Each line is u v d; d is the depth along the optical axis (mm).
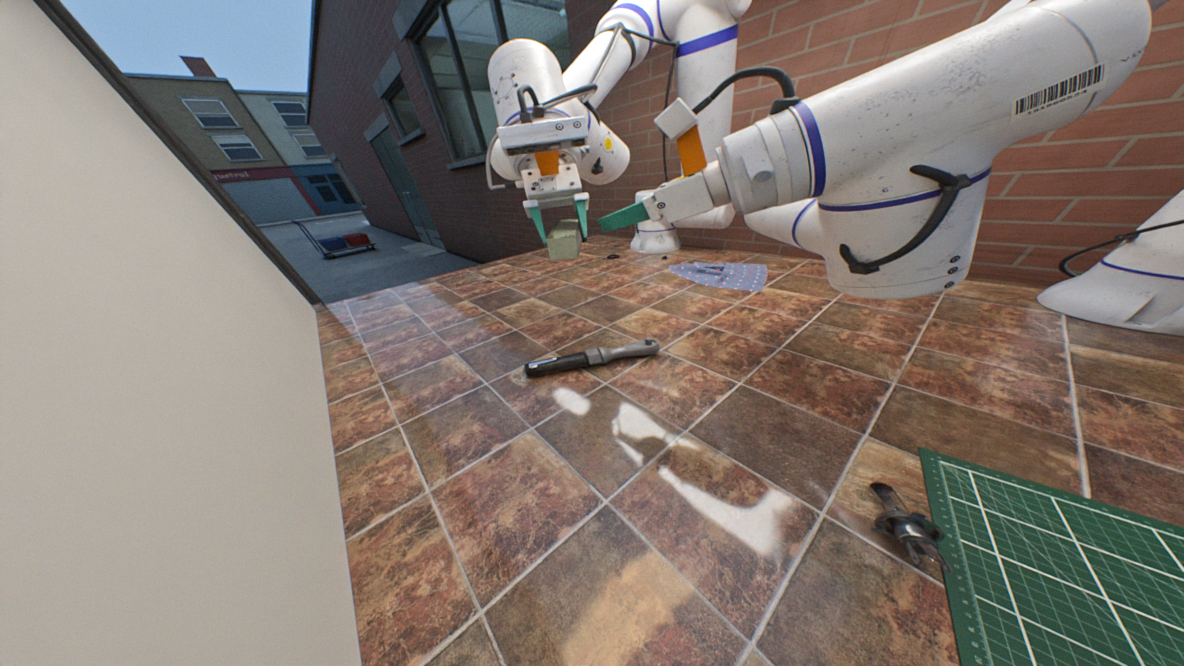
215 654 150
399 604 256
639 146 1422
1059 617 211
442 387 525
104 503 150
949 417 370
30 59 372
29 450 138
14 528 119
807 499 300
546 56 368
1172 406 354
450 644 231
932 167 206
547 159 335
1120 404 363
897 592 233
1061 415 357
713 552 268
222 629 160
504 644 228
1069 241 728
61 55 467
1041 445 327
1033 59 165
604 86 610
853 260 278
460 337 689
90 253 251
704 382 471
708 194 276
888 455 334
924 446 339
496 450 392
